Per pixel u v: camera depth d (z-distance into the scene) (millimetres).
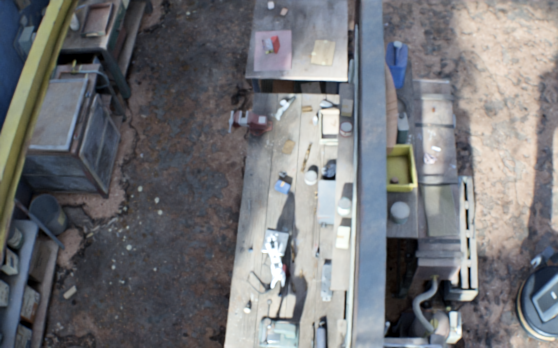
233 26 6022
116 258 4949
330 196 3939
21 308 4209
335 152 4255
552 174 4946
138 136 5498
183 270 4853
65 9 2793
